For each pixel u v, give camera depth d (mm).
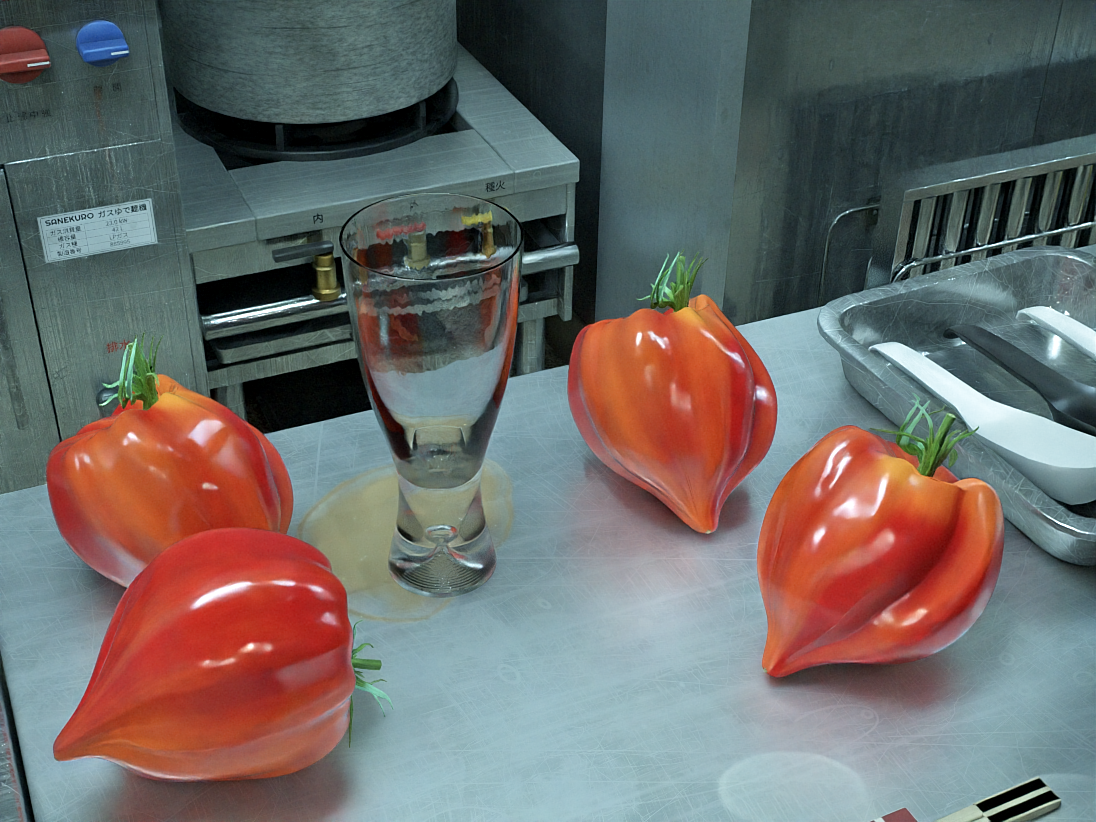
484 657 596
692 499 649
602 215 1867
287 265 1737
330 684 511
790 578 566
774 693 582
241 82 1750
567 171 1812
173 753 500
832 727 568
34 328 1516
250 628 495
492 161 1803
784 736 564
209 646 492
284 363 1831
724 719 571
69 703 572
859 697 581
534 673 589
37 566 636
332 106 1762
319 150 1793
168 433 579
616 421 642
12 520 661
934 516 558
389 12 1732
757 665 594
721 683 586
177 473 573
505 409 735
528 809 534
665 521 667
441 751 555
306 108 1758
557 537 657
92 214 1491
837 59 1860
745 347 680
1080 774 551
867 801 539
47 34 1381
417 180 1759
